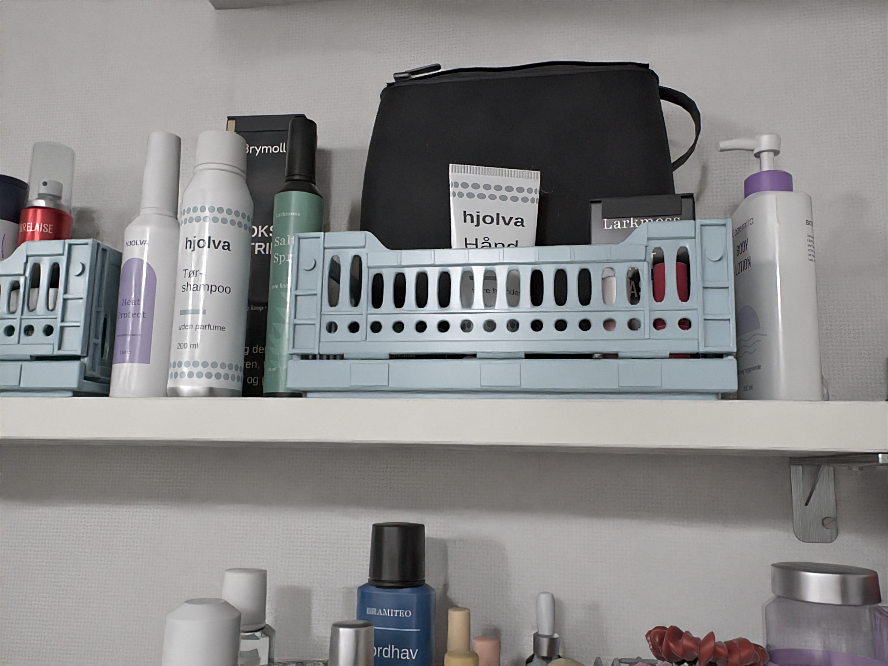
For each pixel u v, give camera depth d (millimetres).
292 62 733
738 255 548
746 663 458
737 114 651
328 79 723
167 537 677
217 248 511
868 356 603
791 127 642
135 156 746
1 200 682
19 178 764
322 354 484
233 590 555
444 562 632
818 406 424
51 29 786
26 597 690
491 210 518
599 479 622
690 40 669
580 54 684
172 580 670
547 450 560
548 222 551
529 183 526
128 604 673
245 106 734
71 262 525
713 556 598
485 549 628
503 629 616
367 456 658
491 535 629
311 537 655
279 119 653
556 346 457
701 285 449
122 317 522
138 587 674
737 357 546
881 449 416
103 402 499
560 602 612
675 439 434
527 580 619
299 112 723
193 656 480
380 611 558
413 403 464
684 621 594
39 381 511
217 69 746
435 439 458
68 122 765
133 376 512
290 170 568
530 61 691
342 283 488
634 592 604
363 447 587
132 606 672
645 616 600
